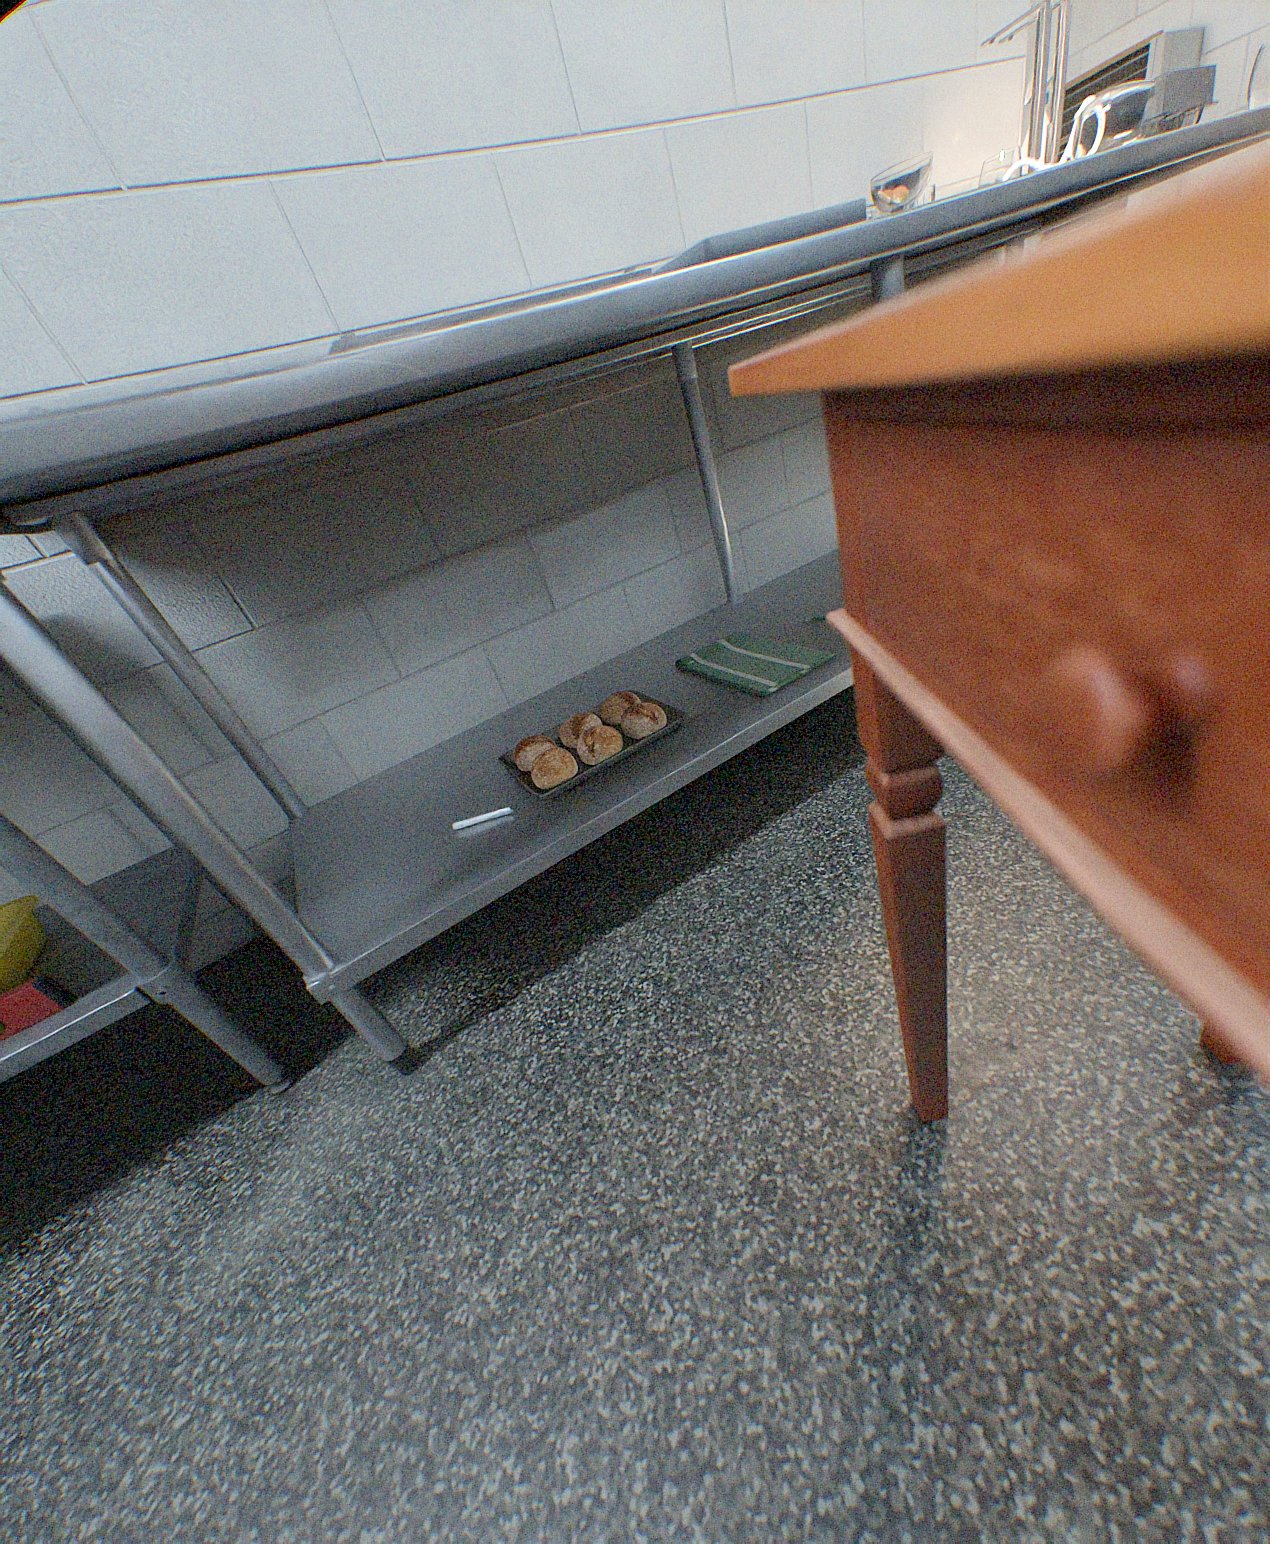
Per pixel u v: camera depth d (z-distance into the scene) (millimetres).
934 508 248
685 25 1275
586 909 1200
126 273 989
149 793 670
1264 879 138
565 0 1163
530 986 1071
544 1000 1036
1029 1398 531
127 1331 780
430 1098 934
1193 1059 706
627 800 1014
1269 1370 514
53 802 1156
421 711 1451
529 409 1351
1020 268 119
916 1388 551
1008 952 877
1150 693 134
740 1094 810
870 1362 571
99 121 930
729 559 1649
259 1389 689
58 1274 870
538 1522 549
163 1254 849
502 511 1394
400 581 1332
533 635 1533
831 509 1902
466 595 1415
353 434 1102
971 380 200
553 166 1231
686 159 1354
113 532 1074
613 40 1219
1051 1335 557
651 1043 911
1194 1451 491
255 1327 740
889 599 329
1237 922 149
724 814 1337
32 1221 954
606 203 1299
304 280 1094
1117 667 135
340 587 1276
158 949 922
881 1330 586
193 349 1052
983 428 200
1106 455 151
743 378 404
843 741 1451
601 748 1113
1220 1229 587
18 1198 997
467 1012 1060
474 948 1193
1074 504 166
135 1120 1063
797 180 1498
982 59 1656
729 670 1320
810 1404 560
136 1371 740
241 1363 714
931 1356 564
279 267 1073
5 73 870
